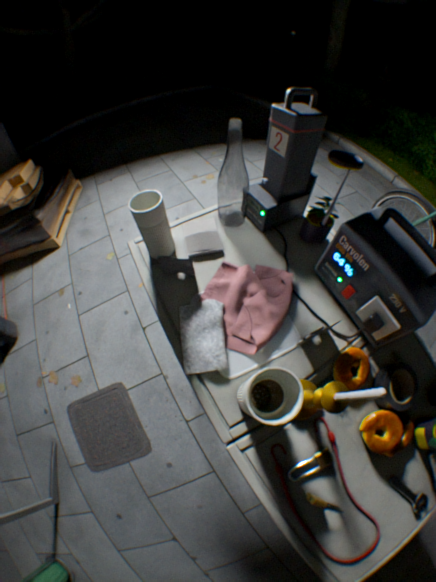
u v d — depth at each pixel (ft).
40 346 3.917
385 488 0.916
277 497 1.021
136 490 2.663
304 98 9.775
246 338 1.554
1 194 4.062
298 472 1.100
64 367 3.724
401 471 0.957
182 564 1.866
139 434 3.170
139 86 12.460
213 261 1.914
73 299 4.469
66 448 2.934
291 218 2.096
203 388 1.421
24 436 2.916
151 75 11.981
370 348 1.486
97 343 3.979
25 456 2.694
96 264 4.918
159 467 2.901
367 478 0.996
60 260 5.045
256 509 2.491
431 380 1.280
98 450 2.976
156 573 1.692
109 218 5.695
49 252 5.217
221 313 1.590
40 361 3.753
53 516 2.096
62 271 4.865
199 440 3.145
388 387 1.186
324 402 0.881
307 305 1.669
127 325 4.161
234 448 1.213
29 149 10.011
